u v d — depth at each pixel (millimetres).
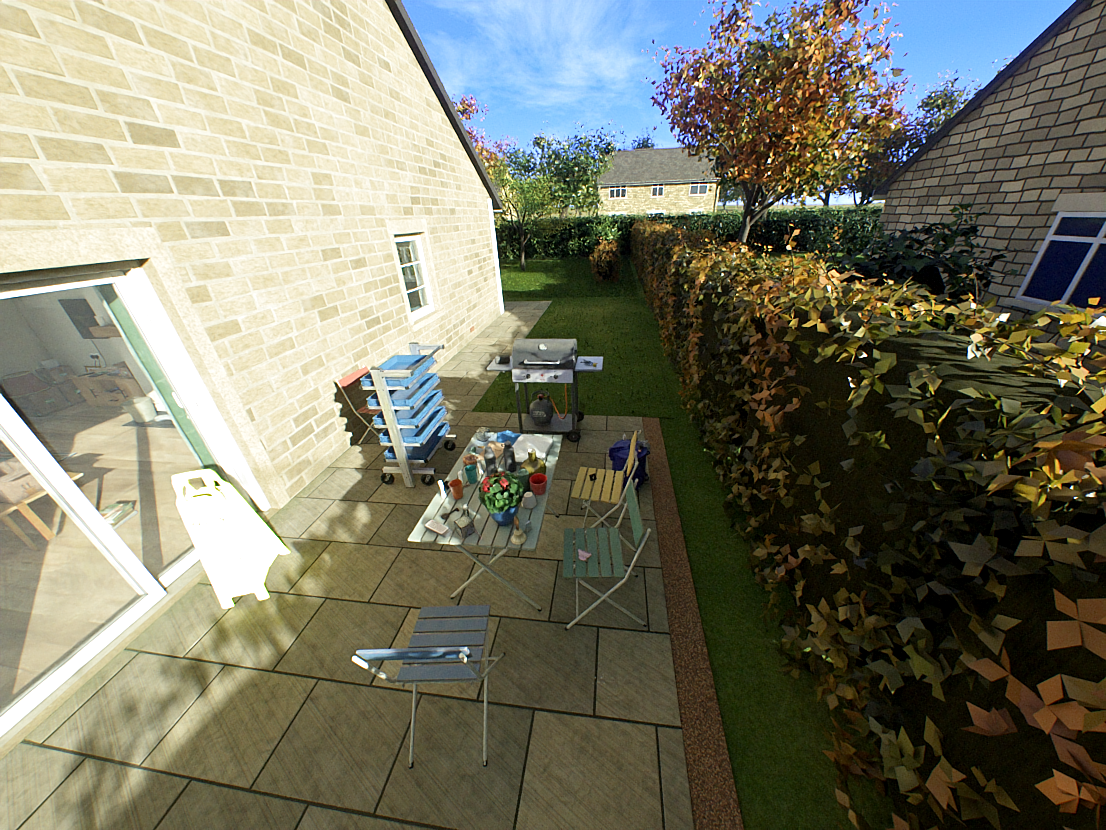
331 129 3693
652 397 4942
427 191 5638
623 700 1866
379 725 1804
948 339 1586
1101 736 749
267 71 2986
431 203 5768
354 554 2762
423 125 5458
